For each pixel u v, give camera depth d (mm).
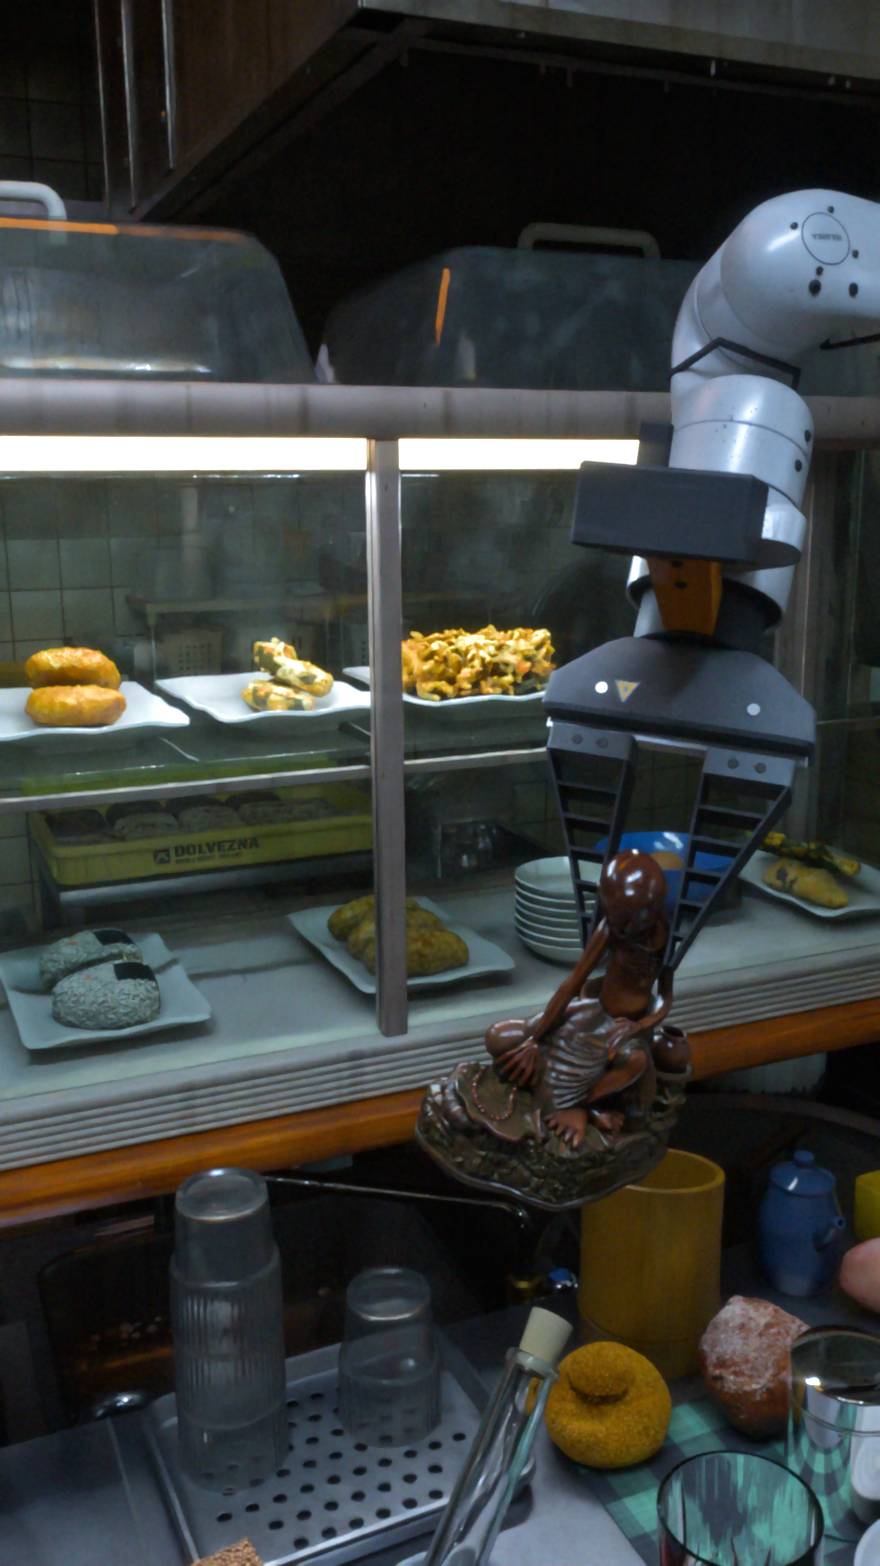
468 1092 585
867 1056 3159
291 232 1512
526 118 1639
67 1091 808
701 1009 978
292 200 1545
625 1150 594
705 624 582
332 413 779
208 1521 750
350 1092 875
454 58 1587
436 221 1617
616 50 804
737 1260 1010
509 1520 759
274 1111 856
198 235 769
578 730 607
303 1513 764
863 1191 1022
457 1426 824
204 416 750
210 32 1015
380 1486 784
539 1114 572
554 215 1678
